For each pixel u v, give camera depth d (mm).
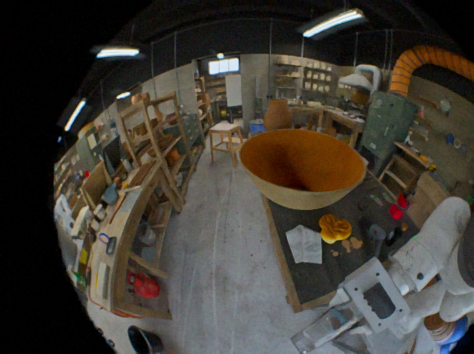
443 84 484
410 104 1038
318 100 2836
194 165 2140
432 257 105
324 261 482
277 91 2492
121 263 383
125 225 507
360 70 1532
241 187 1918
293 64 1952
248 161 566
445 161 905
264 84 2317
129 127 3157
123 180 819
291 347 616
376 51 1214
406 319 212
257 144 652
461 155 623
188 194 1763
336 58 2095
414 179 1246
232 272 1076
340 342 504
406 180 1649
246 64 1913
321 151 738
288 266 468
